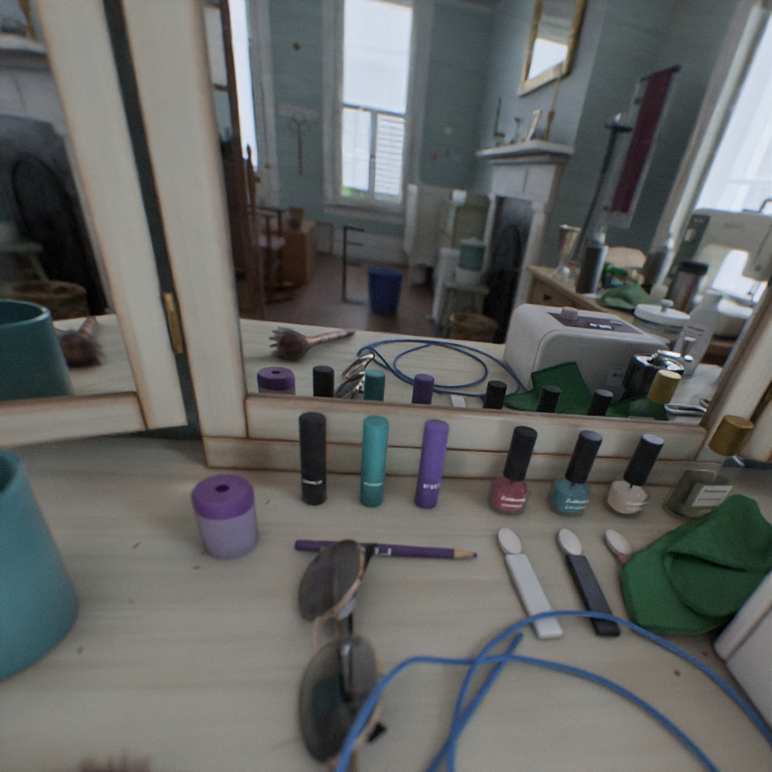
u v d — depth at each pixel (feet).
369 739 0.637
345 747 0.589
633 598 0.995
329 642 0.756
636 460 1.219
